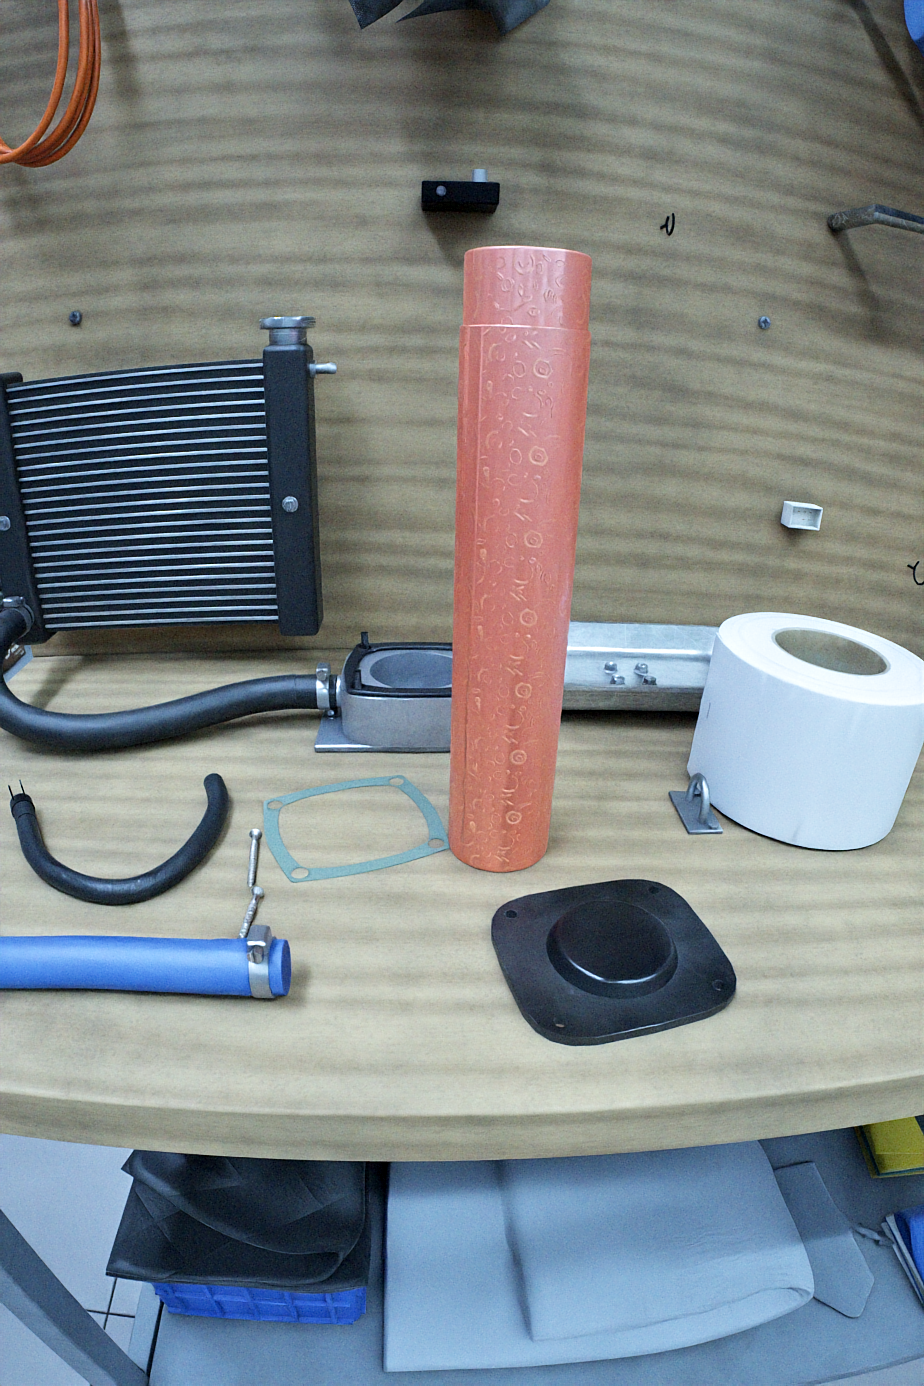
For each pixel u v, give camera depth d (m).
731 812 0.478
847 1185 0.940
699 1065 0.317
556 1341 0.757
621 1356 0.748
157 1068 0.309
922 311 0.554
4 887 0.408
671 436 0.623
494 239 0.535
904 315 0.557
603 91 0.468
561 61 0.455
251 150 0.487
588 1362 0.756
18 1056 0.307
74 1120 0.301
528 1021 0.339
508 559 0.341
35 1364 0.825
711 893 0.420
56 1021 0.327
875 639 0.491
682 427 0.618
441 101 0.473
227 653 0.713
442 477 0.640
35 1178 1.087
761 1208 0.824
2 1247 0.477
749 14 0.425
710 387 0.599
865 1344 0.738
